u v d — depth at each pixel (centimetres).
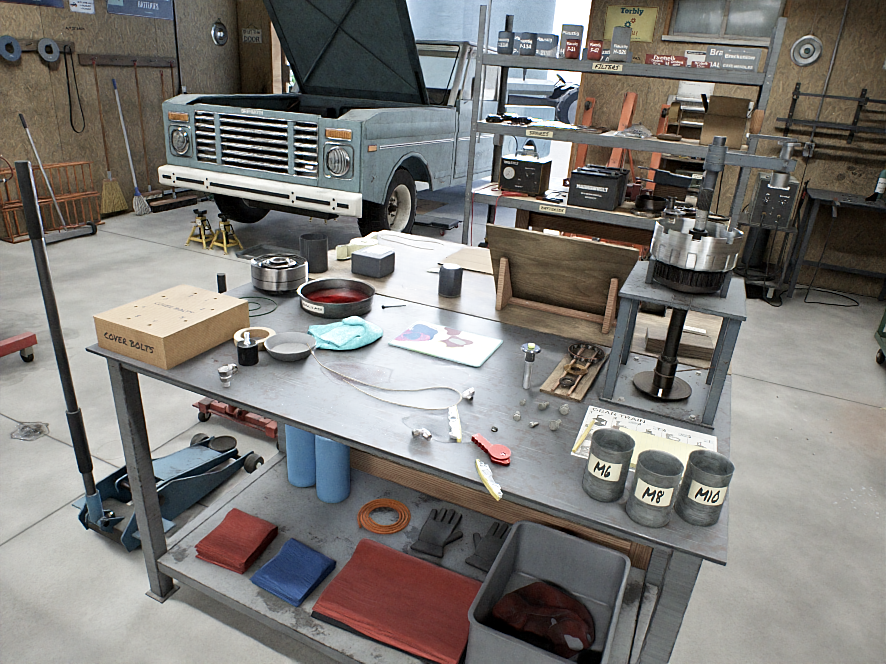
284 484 212.9
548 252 177.2
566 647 150.6
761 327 432.7
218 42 675.7
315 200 441.2
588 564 169.3
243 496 205.5
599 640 160.3
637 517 101.3
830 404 329.2
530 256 181.8
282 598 166.4
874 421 314.3
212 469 242.9
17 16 479.4
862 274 511.3
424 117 495.7
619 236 377.6
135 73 584.3
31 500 217.8
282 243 550.8
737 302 128.7
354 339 157.2
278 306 181.5
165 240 536.9
